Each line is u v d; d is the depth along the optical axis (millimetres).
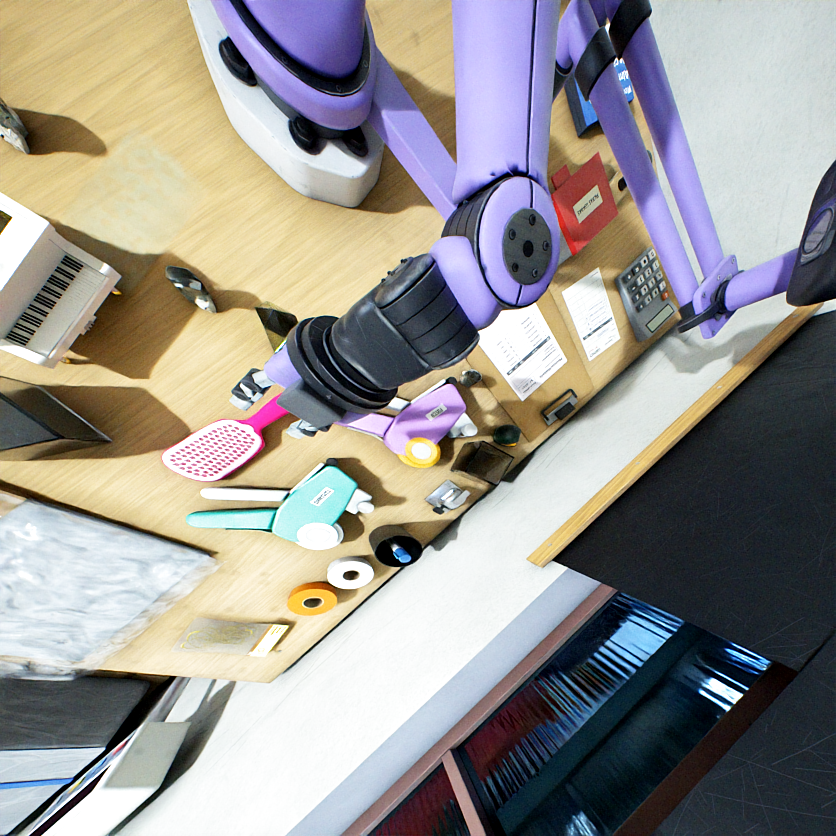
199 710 711
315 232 328
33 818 881
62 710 835
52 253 229
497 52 95
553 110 381
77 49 226
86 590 361
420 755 367
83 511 336
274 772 387
